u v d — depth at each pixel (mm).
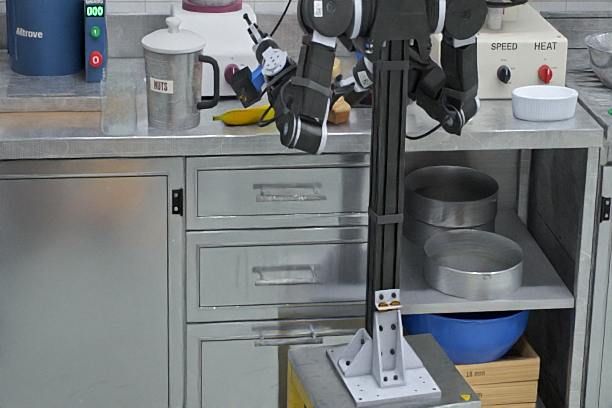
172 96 3115
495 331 3459
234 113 3175
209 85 3338
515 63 3421
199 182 3161
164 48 3080
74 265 3164
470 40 2943
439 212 3630
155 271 3199
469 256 3599
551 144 3257
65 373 3228
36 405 3237
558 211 3680
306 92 2800
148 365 3256
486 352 3488
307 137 2810
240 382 3305
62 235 3142
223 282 3232
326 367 3115
